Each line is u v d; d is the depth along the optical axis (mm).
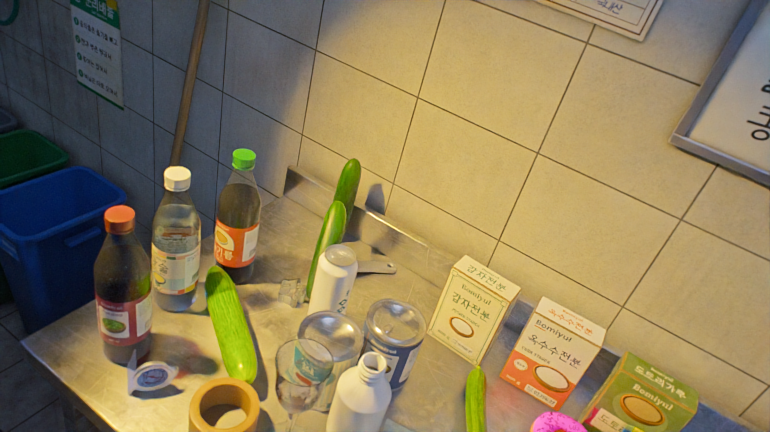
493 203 1044
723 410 929
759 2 704
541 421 885
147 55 1421
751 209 814
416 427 862
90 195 1776
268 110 1266
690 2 756
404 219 1175
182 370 851
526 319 1058
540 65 897
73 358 827
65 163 1758
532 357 928
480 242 1094
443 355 996
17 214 1630
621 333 1006
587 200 943
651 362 997
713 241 860
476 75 963
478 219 1076
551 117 921
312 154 1245
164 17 1331
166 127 1496
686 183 848
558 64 881
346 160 1198
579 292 1020
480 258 1109
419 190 1125
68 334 858
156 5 1330
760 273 842
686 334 941
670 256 905
